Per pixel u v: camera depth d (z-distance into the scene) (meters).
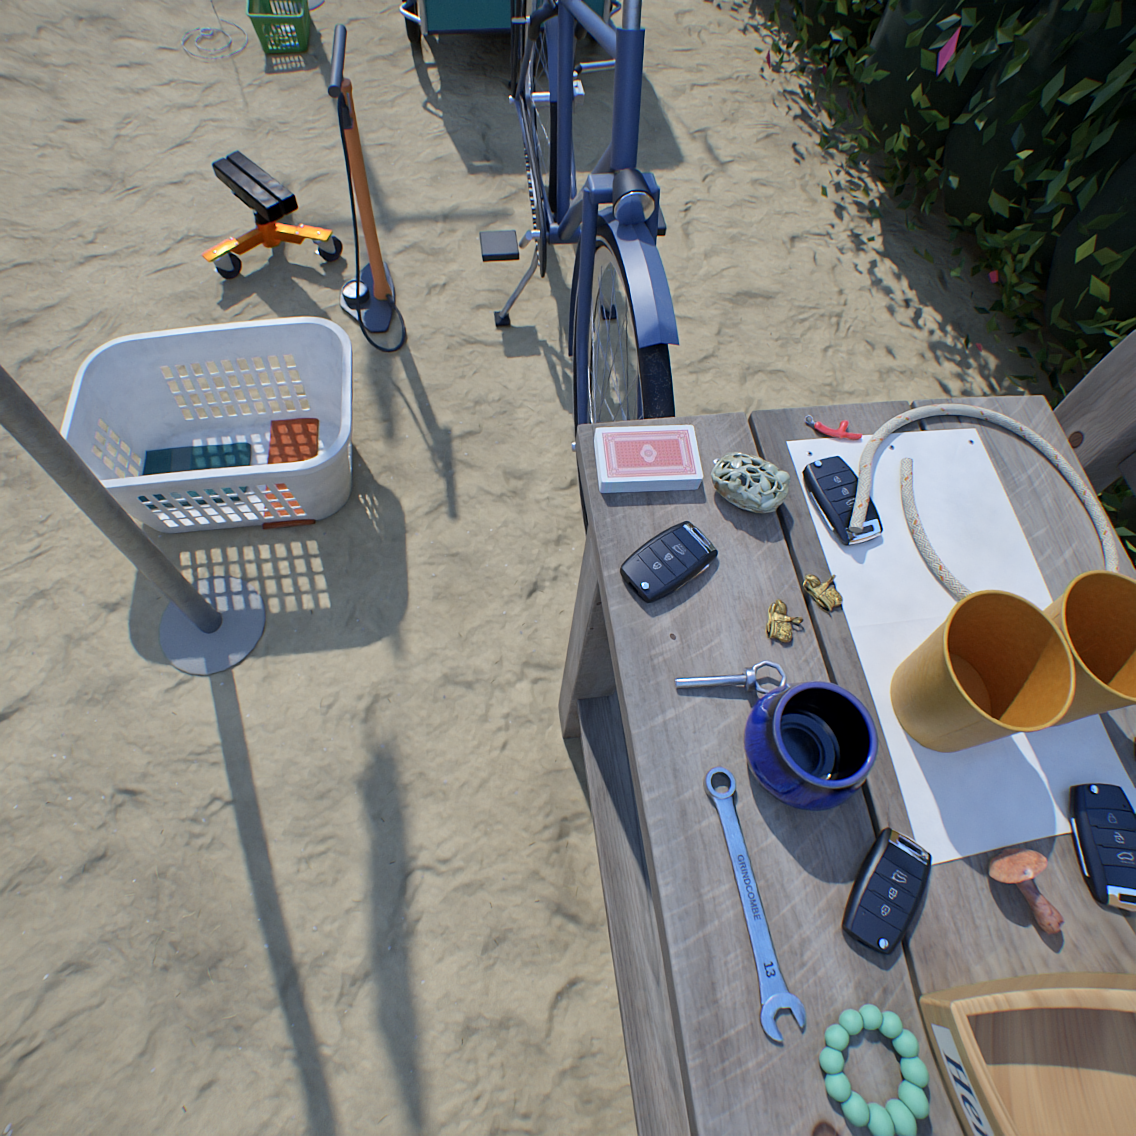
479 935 1.186
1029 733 0.513
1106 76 1.525
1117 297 1.468
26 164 2.078
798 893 0.458
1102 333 1.542
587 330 1.129
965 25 1.516
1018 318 1.888
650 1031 0.902
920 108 1.788
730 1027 0.419
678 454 0.598
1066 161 1.515
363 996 1.131
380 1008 1.125
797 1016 0.418
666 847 0.468
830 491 0.586
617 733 1.086
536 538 1.551
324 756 1.314
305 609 1.449
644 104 2.362
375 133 2.217
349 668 1.396
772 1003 0.421
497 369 1.771
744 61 2.565
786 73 2.542
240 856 1.223
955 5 1.626
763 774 0.458
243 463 1.570
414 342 1.798
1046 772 0.499
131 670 1.368
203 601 1.332
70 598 1.429
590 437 0.622
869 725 0.450
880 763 0.500
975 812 0.485
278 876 1.212
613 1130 1.056
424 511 1.568
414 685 1.384
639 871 0.997
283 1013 1.110
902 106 1.813
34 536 1.488
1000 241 1.623
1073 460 0.641
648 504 0.592
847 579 0.567
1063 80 1.448
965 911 0.454
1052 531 0.601
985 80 1.674
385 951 1.167
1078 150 1.429
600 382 1.769
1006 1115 0.373
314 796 1.280
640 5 0.821
